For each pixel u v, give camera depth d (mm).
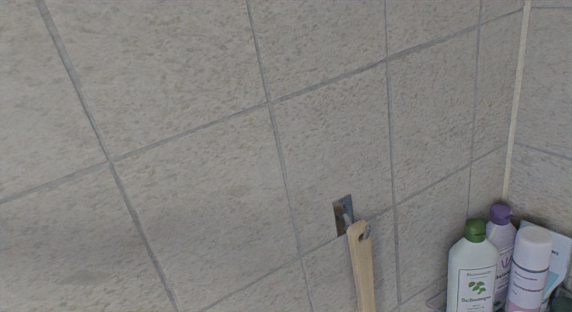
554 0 471
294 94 377
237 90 346
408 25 416
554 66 500
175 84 317
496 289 637
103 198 321
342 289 522
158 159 332
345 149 435
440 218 577
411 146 488
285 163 401
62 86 278
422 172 517
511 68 533
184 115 330
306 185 425
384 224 517
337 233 473
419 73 450
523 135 574
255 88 354
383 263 547
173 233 365
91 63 282
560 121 520
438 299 662
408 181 510
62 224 312
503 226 588
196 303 408
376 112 438
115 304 362
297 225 440
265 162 388
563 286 614
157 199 345
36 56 264
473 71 496
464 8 448
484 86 518
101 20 276
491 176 606
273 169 396
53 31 265
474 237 538
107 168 314
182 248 376
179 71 315
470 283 569
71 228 317
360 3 377
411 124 474
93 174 311
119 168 318
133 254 353
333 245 481
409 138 481
